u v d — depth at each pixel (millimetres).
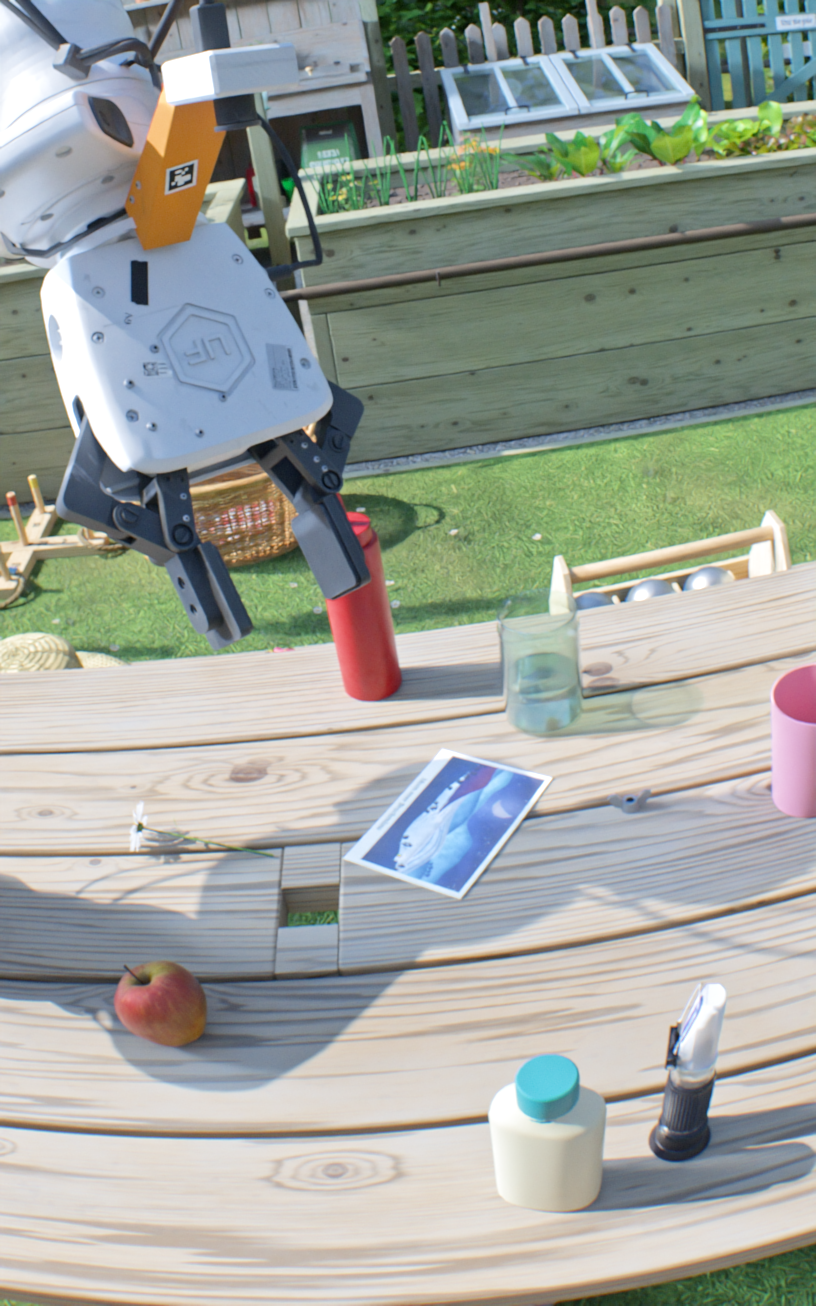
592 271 2953
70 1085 590
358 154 5093
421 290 2986
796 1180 421
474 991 638
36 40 482
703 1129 462
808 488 2519
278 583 2585
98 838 847
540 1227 440
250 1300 414
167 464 428
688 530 2467
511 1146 431
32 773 942
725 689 893
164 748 969
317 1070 590
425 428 3105
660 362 3024
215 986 675
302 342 482
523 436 3103
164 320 455
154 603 2579
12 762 960
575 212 2907
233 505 2627
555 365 3037
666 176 2847
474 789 842
